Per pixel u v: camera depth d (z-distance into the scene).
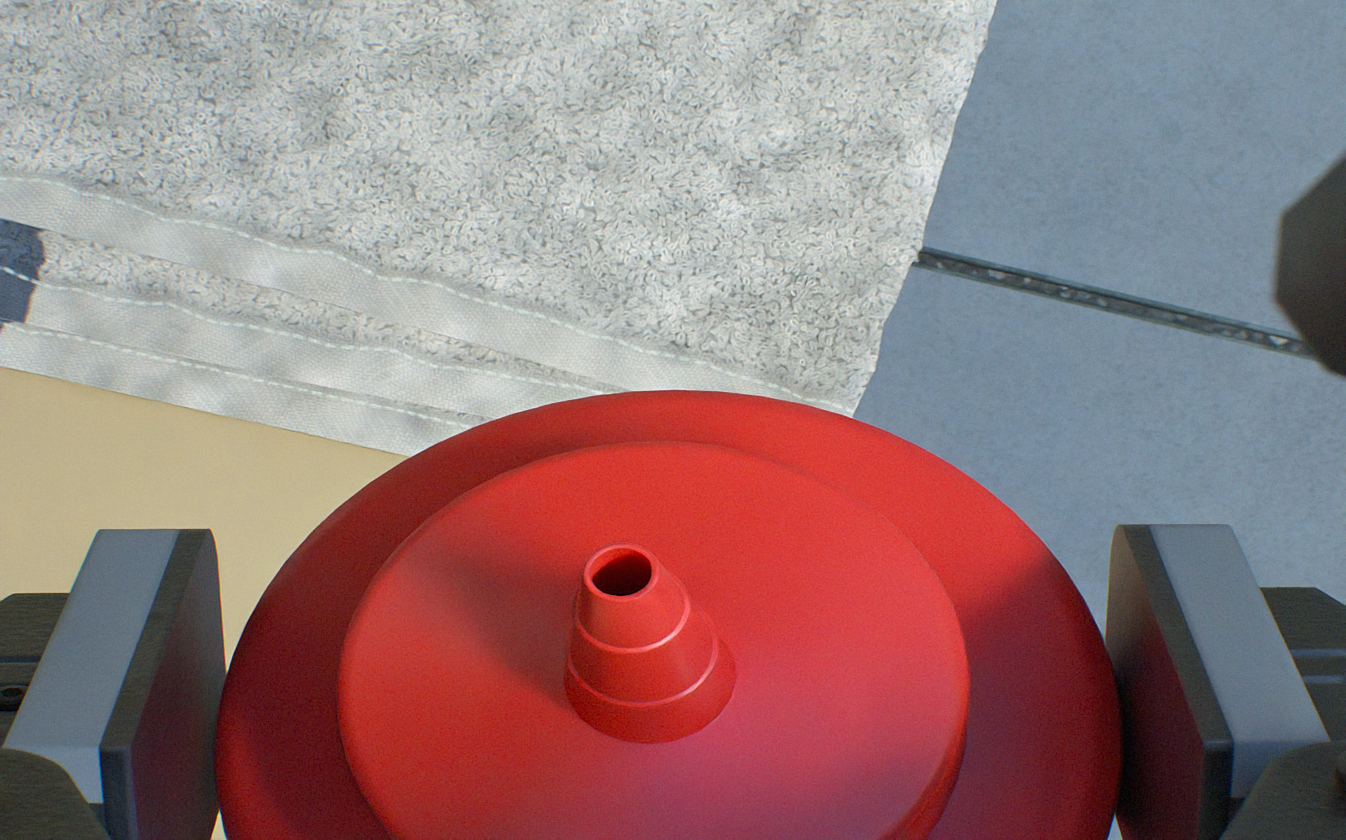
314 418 0.638
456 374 0.637
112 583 0.200
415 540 0.201
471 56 0.638
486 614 0.199
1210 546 0.205
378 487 0.215
